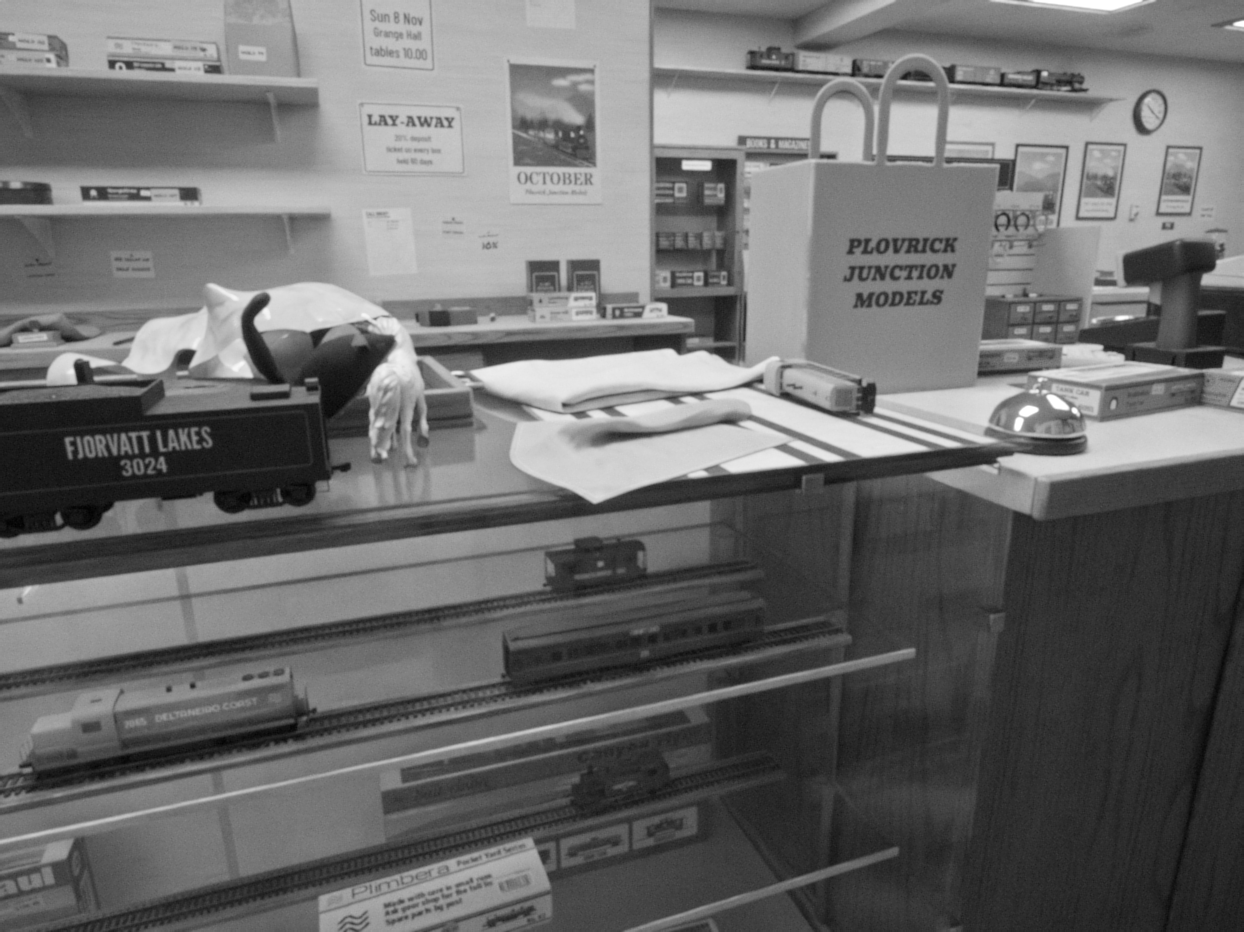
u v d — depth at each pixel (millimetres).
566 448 563
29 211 1811
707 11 5212
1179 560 734
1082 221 6708
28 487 411
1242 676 804
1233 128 7021
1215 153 7023
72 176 2041
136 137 2066
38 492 413
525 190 2427
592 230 2530
